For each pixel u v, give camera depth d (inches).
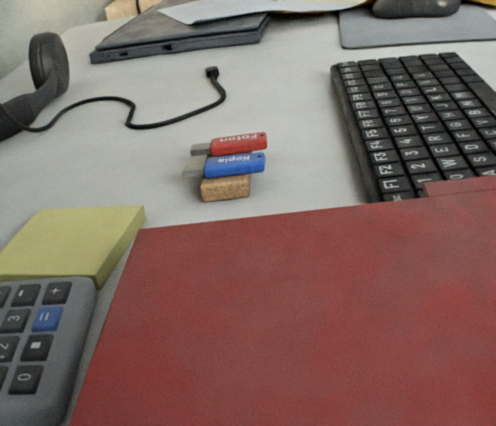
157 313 9.10
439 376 7.18
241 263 9.95
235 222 11.10
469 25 27.91
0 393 9.91
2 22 35.64
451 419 6.57
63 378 10.27
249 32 29.54
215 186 15.84
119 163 19.24
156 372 7.98
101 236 14.49
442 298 8.44
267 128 19.94
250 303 9.01
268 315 8.71
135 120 22.56
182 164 18.43
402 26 28.89
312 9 32.63
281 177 16.74
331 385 7.36
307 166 17.11
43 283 12.79
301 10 32.14
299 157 17.68
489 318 7.91
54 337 11.18
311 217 10.88
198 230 11.04
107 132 21.92
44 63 25.30
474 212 10.24
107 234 14.54
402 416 6.75
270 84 23.89
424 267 9.13
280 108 21.38
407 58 22.52
